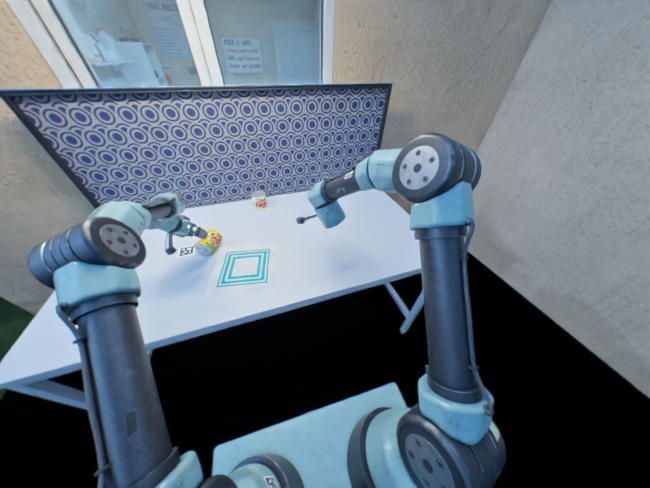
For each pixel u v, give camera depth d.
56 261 0.320
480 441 0.315
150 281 0.838
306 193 1.393
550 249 1.518
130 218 0.436
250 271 0.881
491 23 1.232
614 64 1.105
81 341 0.296
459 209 0.309
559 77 1.299
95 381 0.284
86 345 0.299
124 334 0.318
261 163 1.206
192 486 0.278
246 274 0.868
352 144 1.305
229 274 0.867
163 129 0.969
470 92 1.471
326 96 1.091
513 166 1.624
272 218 1.173
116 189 1.063
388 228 1.118
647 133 1.057
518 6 1.222
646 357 1.209
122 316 0.329
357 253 0.972
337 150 1.299
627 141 1.117
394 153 0.395
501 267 1.870
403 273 0.892
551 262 1.528
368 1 0.992
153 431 0.287
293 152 1.222
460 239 0.326
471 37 1.244
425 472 0.323
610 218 1.226
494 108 1.627
